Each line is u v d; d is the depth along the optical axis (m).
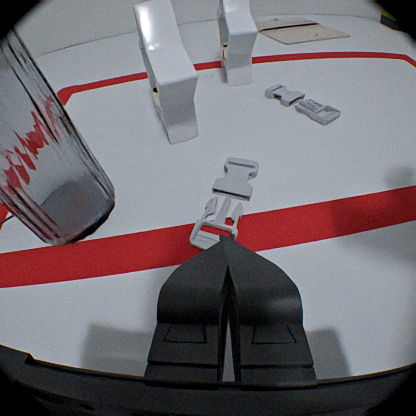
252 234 0.176
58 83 0.422
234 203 0.197
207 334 0.065
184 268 0.087
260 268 0.085
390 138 0.235
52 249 0.183
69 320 0.147
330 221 0.177
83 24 0.578
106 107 0.328
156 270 0.165
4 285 0.165
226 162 0.218
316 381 0.051
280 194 0.199
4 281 0.167
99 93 0.363
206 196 0.204
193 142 0.255
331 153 0.226
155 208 0.201
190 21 0.618
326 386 0.053
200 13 0.605
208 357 0.059
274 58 0.392
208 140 0.255
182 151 0.247
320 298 0.143
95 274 0.166
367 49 0.415
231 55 0.298
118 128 0.287
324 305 0.140
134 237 0.184
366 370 0.114
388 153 0.220
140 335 0.139
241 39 0.265
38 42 0.585
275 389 0.053
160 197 0.208
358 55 0.392
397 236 0.163
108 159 0.250
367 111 0.270
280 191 0.201
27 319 0.148
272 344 0.061
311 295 0.145
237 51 0.290
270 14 0.622
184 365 0.058
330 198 0.191
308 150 0.231
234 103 0.300
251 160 0.218
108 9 0.561
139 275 0.164
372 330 0.127
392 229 0.168
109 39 0.598
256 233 0.177
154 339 0.064
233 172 0.209
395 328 0.125
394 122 0.253
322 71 0.348
